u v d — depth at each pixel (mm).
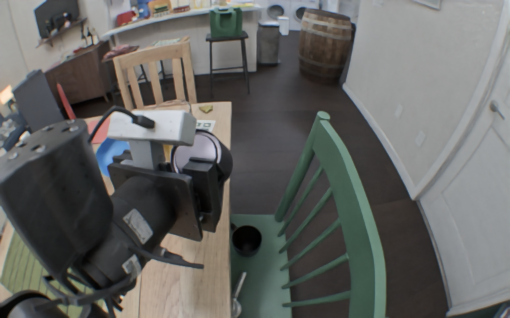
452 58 657
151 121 145
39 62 1667
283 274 546
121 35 1936
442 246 830
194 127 166
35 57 1570
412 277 795
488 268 376
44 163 51
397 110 1356
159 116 151
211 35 1652
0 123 1099
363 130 1743
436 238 911
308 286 875
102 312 67
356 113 1937
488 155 525
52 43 1560
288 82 2349
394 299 729
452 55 649
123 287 94
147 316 226
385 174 1376
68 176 64
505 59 283
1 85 1101
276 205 1229
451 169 844
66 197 63
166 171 173
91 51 1570
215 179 188
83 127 76
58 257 54
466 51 525
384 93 1511
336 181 329
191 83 915
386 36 1277
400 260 896
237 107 1955
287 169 1425
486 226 485
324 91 2227
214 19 1546
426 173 1055
